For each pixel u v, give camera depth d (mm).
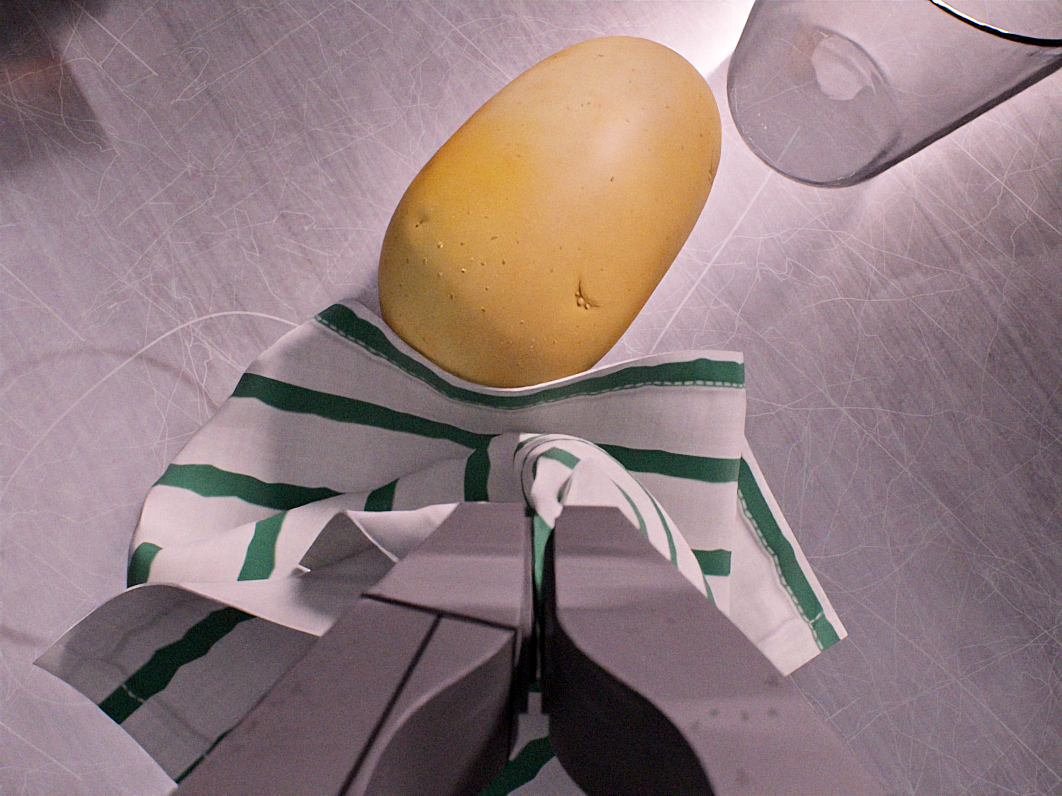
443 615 83
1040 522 234
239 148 219
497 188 168
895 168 249
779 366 231
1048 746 221
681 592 88
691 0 249
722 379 202
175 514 192
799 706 75
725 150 241
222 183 217
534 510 105
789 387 230
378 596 85
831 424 230
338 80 227
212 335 209
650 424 202
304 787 66
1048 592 230
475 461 202
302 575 143
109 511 197
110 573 195
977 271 246
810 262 238
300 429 200
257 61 224
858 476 228
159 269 210
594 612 85
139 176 214
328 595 133
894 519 227
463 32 235
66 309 205
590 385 189
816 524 223
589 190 171
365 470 205
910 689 219
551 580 92
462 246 166
